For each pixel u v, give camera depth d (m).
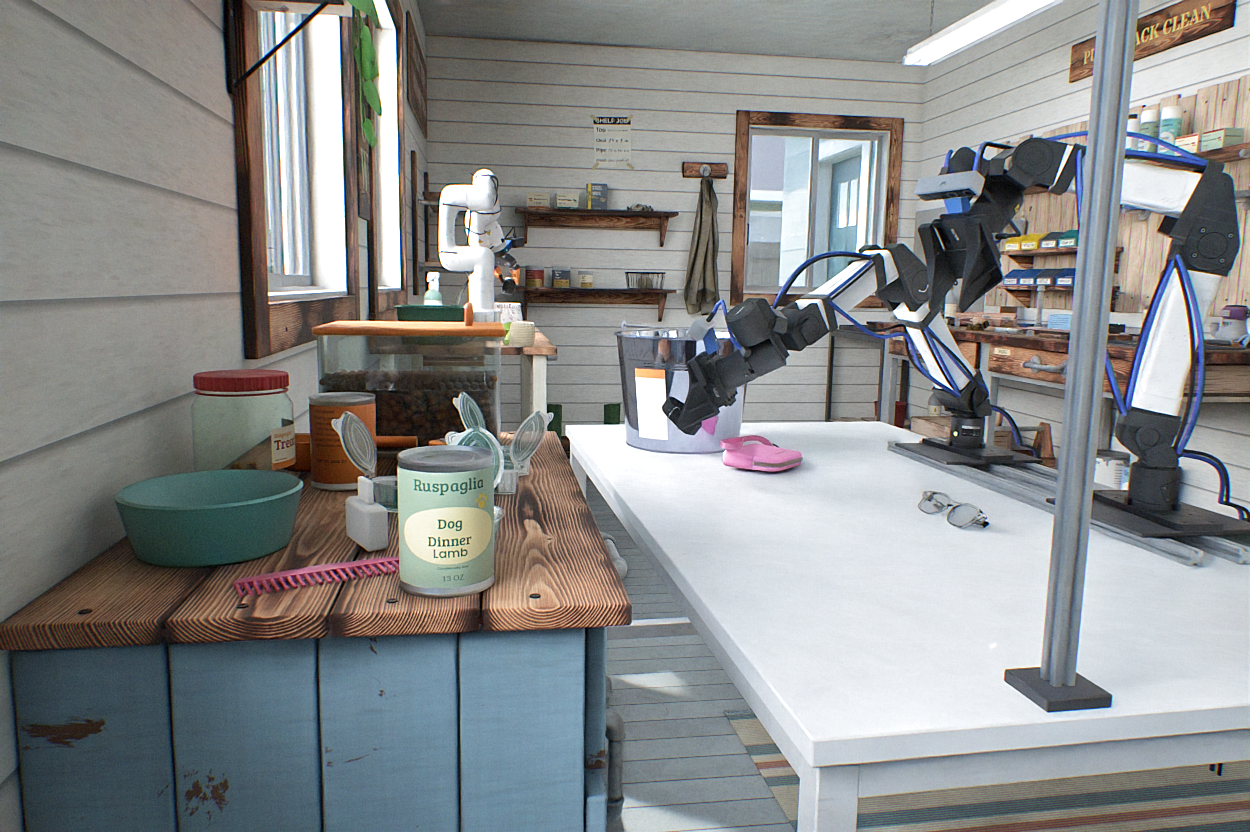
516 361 5.289
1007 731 0.705
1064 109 4.092
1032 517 1.348
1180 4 3.381
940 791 1.884
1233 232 1.169
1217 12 3.208
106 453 0.821
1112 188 0.689
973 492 1.509
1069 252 3.871
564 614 0.692
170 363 0.987
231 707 0.679
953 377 1.667
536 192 5.034
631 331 1.979
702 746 2.059
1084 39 3.952
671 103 5.208
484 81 5.037
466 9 4.510
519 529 0.904
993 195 1.270
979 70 4.800
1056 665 0.741
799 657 0.822
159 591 0.707
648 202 5.270
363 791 0.704
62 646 0.639
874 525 1.287
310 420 1.058
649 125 5.207
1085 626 0.912
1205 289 1.200
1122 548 1.193
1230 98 3.151
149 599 0.689
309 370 1.744
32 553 0.688
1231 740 0.761
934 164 5.290
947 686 0.768
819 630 0.888
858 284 1.533
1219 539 1.172
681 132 5.241
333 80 2.125
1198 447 3.325
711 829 1.745
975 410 1.692
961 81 4.983
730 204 5.345
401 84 3.423
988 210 1.255
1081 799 1.863
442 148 5.055
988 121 4.715
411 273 4.014
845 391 5.623
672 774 1.939
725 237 5.369
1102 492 1.360
